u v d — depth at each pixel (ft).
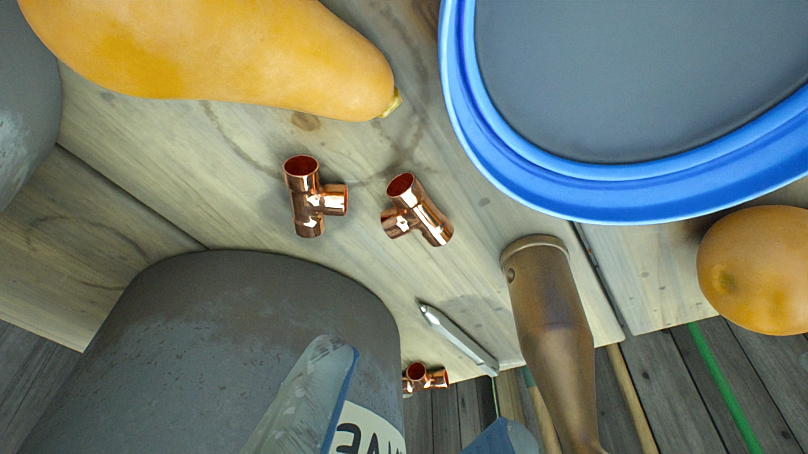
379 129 0.670
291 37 0.439
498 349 1.177
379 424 0.783
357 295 0.918
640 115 0.634
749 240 0.689
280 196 0.773
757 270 0.675
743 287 0.701
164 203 0.787
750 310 0.703
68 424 0.634
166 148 0.698
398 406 0.900
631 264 0.907
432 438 3.133
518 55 0.572
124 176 0.741
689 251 0.876
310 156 0.702
